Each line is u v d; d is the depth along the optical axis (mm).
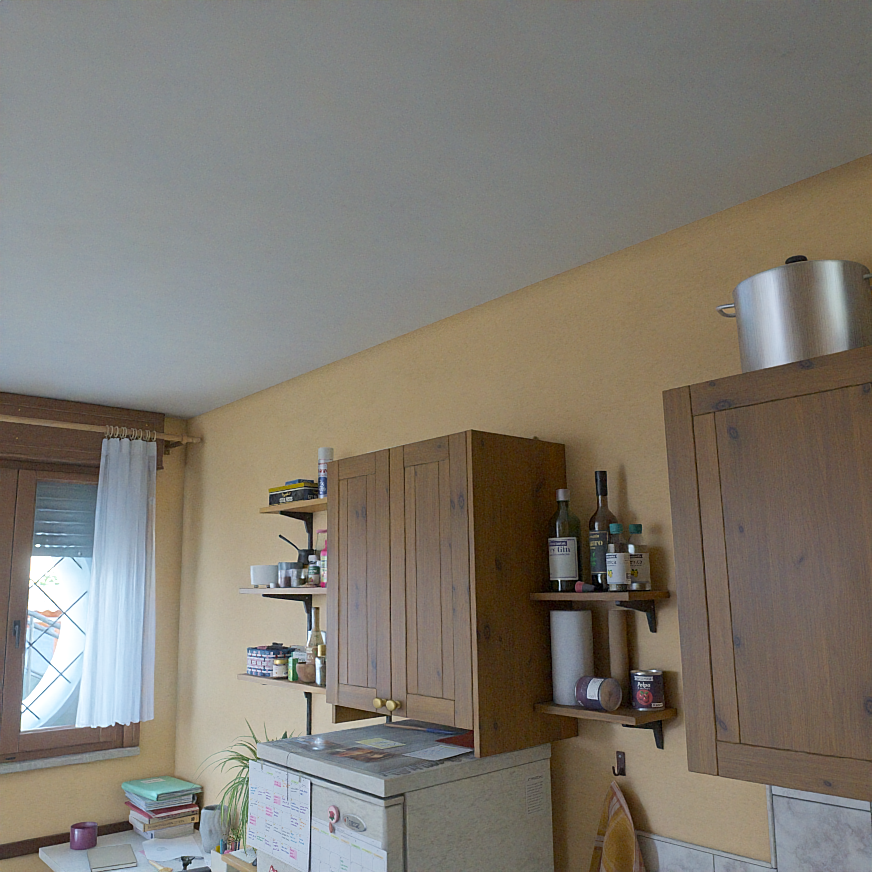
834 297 1390
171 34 1227
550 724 1945
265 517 3358
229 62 1299
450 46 1271
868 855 1454
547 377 2225
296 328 2674
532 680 1926
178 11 1177
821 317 1386
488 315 2439
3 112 1416
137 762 3665
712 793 1716
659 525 1897
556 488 2098
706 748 1397
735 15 1203
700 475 1471
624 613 1906
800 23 1220
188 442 4054
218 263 2121
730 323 1812
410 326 2674
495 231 1958
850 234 1622
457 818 1743
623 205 1829
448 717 1867
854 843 1476
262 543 3353
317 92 1387
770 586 1345
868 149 1589
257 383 3391
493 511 1926
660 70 1337
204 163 1614
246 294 2352
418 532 2029
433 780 1714
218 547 3664
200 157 1591
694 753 1414
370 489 2208
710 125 1504
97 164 1606
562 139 1550
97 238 1950
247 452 3547
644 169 1667
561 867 1999
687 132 1528
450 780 1746
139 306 2433
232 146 1553
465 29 1232
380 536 2146
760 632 1349
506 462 1984
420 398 2648
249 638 3351
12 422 3450
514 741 1855
